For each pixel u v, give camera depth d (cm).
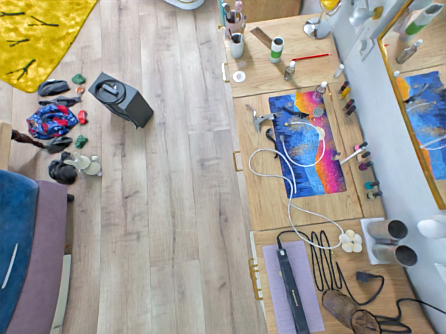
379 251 80.2
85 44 206.8
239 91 104.3
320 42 109.0
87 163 161.7
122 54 203.0
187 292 154.2
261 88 104.2
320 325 80.3
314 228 88.5
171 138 181.9
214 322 149.3
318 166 94.2
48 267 139.7
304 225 91.0
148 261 159.9
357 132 97.4
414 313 81.1
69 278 159.3
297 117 99.9
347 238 83.8
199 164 175.7
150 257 160.5
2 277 119.2
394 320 80.6
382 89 82.9
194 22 208.7
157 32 207.5
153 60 200.3
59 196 153.6
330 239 87.3
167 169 175.7
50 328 141.4
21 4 214.6
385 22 76.8
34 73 199.4
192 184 172.0
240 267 156.7
